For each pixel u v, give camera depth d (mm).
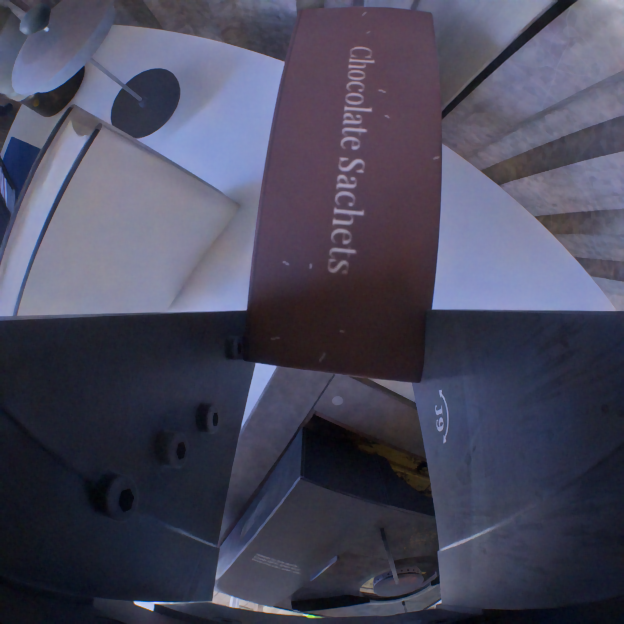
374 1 93
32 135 251
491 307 308
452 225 291
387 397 302
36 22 63
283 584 263
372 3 95
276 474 296
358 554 257
